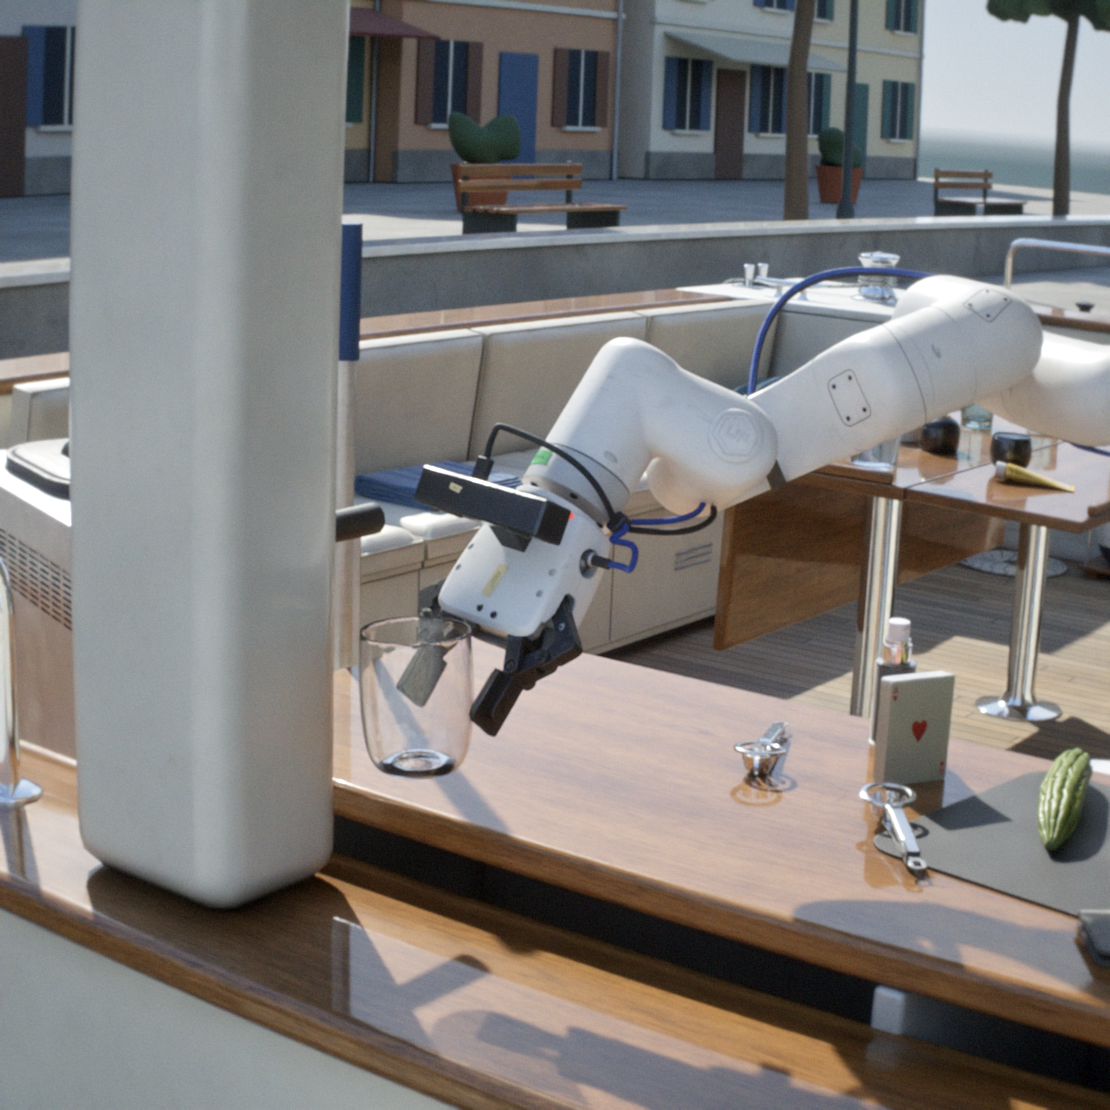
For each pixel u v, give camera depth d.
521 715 1.763
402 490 4.603
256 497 1.384
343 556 1.928
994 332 1.528
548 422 5.430
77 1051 1.518
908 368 1.506
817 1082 1.229
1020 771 1.654
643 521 1.463
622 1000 1.342
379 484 4.656
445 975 1.370
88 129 1.376
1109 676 5.132
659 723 1.756
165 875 1.457
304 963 1.377
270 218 1.346
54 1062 1.541
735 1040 1.286
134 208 1.359
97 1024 1.494
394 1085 1.303
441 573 4.451
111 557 1.431
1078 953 1.284
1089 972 1.254
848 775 1.634
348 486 1.914
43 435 3.983
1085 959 1.275
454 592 1.451
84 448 1.430
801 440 1.573
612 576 5.008
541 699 1.813
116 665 1.447
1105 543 6.206
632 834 1.486
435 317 5.413
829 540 4.268
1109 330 6.277
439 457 5.085
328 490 1.445
